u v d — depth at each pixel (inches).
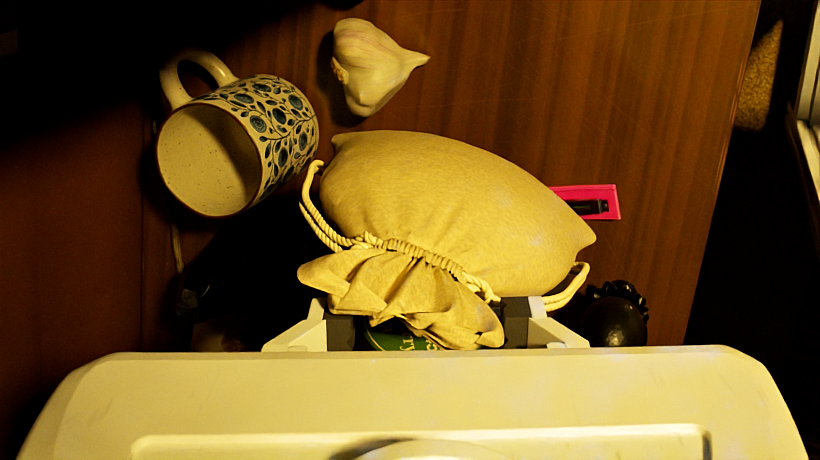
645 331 22.22
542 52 23.10
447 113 24.22
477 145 24.21
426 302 10.82
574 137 23.43
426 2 23.60
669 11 21.99
